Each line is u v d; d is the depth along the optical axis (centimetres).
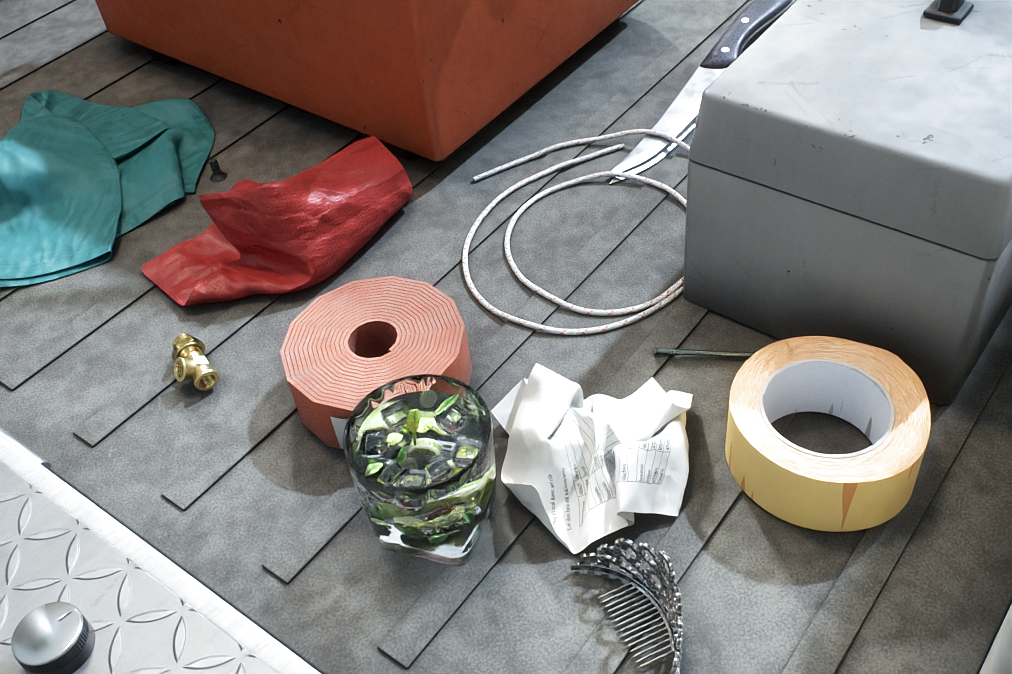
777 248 70.6
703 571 63.3
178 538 68.6
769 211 69.1
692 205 73.1
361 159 87.2
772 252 71.2
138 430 75.6
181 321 83.6
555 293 81.6
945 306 65.0
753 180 68.3
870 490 61.2
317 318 75.3
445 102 89.4
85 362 81.2
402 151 96.0
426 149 91.8
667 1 113.2
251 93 107.4
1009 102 63.3
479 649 61.0
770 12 102.1
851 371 67.0
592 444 67.7
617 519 64.1
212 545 67.9
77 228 92.2
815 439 69.6
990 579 61.3
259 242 83.9
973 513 64.5
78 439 75.5
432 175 94.6
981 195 59.3
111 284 87.6
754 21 101.3
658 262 83.5
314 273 83.0
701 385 73.8
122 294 86.2
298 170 96.5
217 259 87.8
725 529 65.2
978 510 64.6
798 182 66.2
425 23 83.4
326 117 98.5
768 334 76.6
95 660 58.1
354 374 70.9
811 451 62.4
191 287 85.1
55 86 111.7
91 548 63.5
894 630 59.5
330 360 72.1
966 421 69.2
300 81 97.4
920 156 60.5
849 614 60.2
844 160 63.4
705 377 74.3
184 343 78.1
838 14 72.4
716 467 68.4
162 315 84.3
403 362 71.3
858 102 64.8
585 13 101.9
